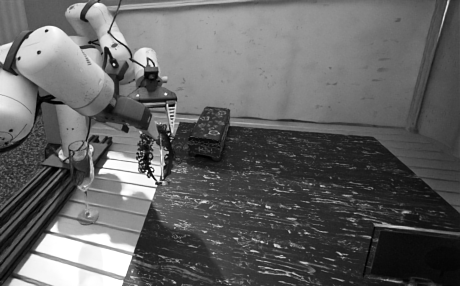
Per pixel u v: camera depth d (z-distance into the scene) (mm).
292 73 1140
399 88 1032
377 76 1043
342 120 1130
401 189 726
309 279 511
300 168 845
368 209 667
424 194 703
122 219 690
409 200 686
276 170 843
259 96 1208
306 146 967
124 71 450
